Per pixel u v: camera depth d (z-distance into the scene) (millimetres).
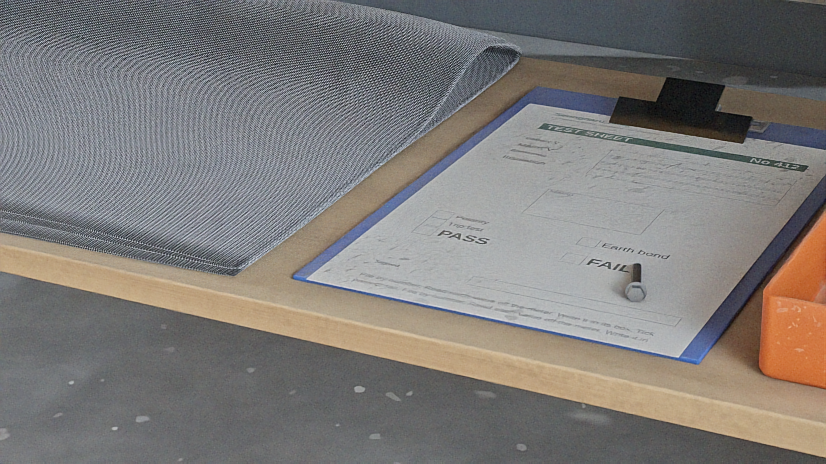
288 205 1121
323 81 1284
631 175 1157
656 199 1124
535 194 1133
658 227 1087
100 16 1393
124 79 1326
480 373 968
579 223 1094
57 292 1616
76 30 1391
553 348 963
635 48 2158
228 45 1340
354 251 1064
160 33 1366
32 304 1596
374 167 1177
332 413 1421
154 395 1450
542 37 2206
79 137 1227
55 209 1117
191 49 1348
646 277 1028
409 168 1182
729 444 1371
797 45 2068
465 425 1402
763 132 1220
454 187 1145
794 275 957
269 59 1317
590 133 1222
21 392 1458
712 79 2071
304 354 1507
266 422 1410
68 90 1310
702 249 1059
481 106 1280
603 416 1410
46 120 1257
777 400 911
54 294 1612
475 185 1147
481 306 999
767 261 1045
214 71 1322
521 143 1208
